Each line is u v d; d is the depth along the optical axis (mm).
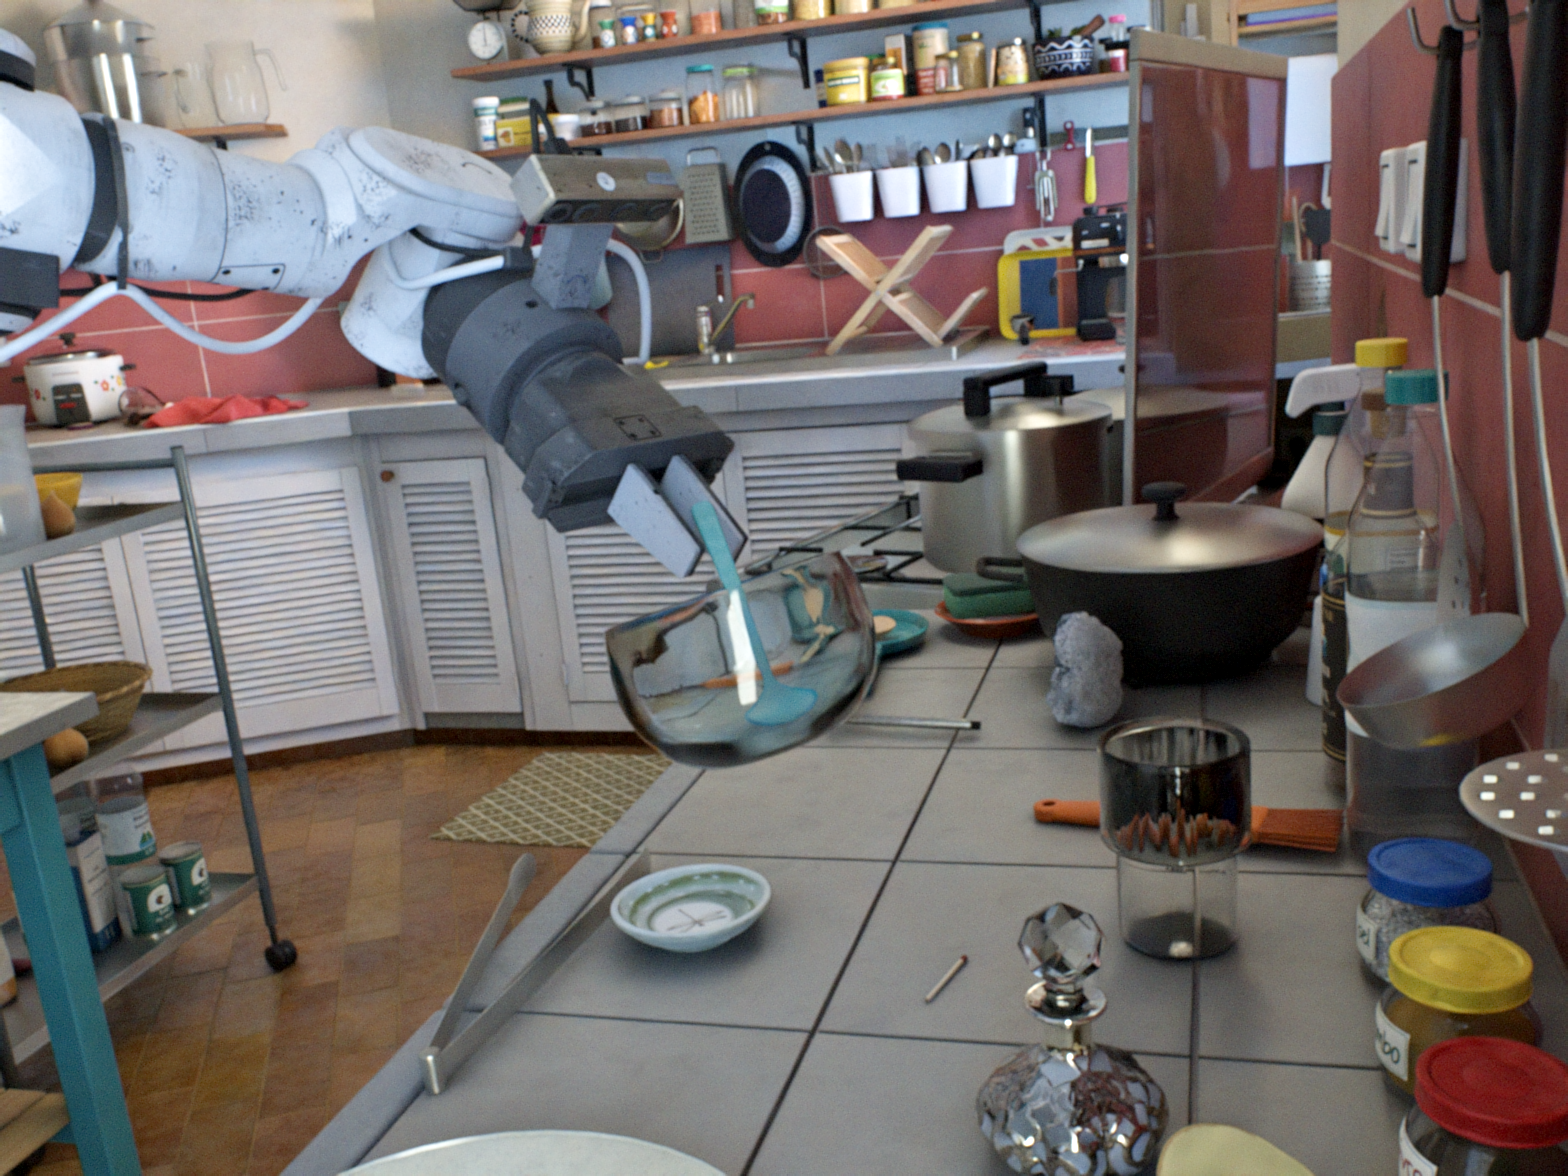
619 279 4118
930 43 3634
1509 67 570
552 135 733
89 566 3693
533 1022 792
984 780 1070
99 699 2430
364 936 2879
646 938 832
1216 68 1620
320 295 770
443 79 4131
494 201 795
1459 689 607
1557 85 471
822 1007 781
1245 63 1714
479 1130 699
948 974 795
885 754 1142
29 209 630
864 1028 755
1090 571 1189
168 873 2639
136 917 2554
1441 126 678
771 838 1004
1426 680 684
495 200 795
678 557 727
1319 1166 615
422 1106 723
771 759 1155
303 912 3015
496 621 3813
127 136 661
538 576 3749
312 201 735
